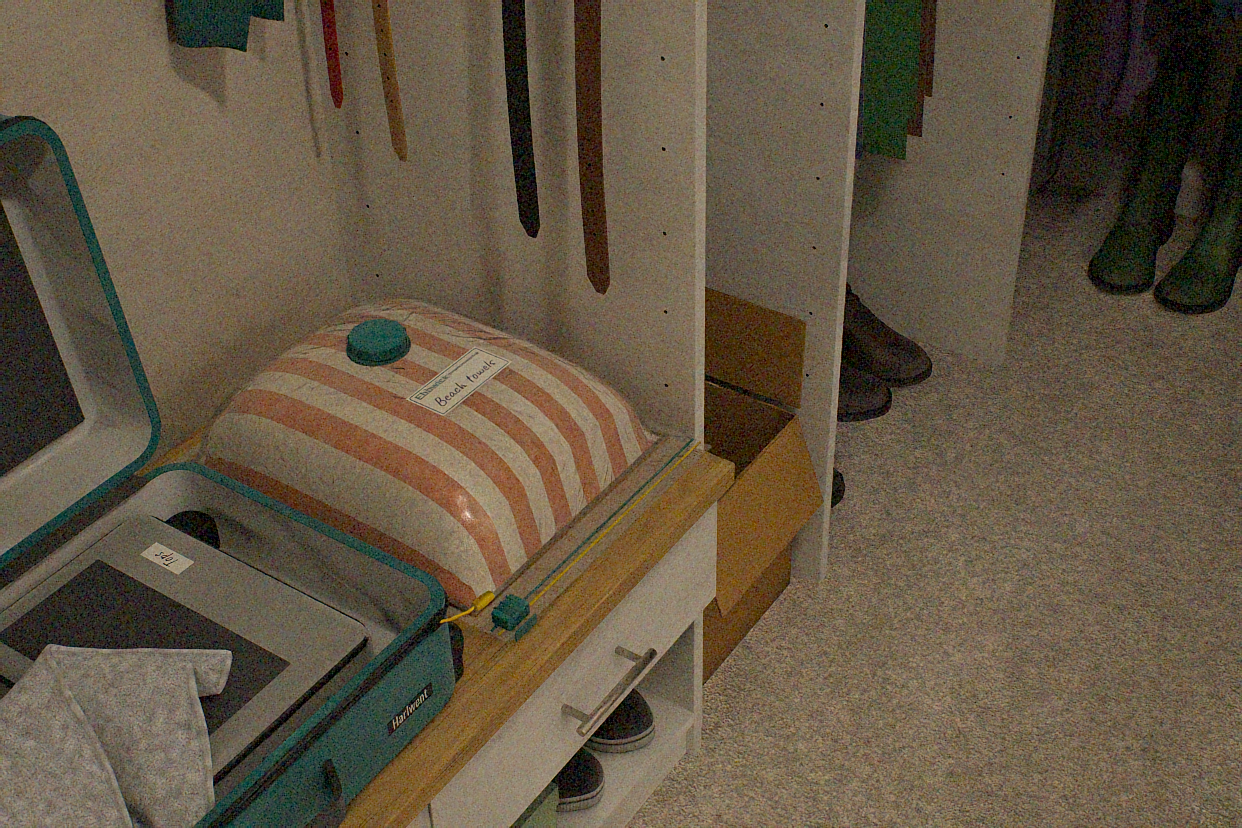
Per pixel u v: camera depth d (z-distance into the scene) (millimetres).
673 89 1559
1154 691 2131
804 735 2089
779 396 2134
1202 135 2974
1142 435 2549
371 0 1658
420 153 1812
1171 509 2411
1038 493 2448
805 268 2019
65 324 1579
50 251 1524
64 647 1395
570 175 1697
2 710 1343
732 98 1945
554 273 1789
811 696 2141
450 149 1780
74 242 1491
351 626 1426
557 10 1590
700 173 1606
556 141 1683
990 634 2220
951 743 2072
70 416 1602
